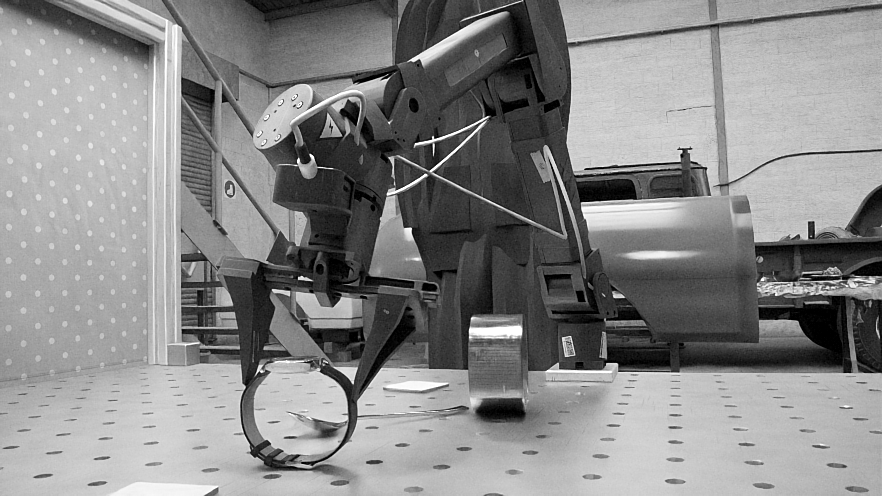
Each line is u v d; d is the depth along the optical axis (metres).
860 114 8.354
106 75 1.041
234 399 0.745
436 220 1.558
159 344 1.094
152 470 0.453
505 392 0.594
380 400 0.720
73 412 0.675
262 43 11.249
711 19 8.991
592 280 0.812
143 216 1.108
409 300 0.469
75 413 0.669
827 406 0.602
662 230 2.362
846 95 8.419
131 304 1.074
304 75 11.181
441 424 0.589
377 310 0.467
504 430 0.558
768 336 8.626
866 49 8.353
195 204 4.025
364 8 10.850
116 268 1.047
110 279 1.035
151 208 1.112
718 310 2.254
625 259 2.374
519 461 0.459
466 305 1.527
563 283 0.815
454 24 1.527
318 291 0.486
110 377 0.949
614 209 2.498
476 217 1.528
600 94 9.502
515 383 0.590
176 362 1.084
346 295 0.498
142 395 0.782
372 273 2.743
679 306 2.297
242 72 10.493
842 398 0.636
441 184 1.584
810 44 8.587
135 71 1.101
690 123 9.070
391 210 10.529
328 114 0.493
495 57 0.680
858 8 8.399
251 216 10.776
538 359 1.479
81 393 0.801
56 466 0.463
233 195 10.343
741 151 8.832
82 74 0.996
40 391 0.820
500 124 1.541
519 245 1.498
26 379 0.885
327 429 0.553
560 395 0.719
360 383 0.454
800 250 5.659
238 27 10.619
